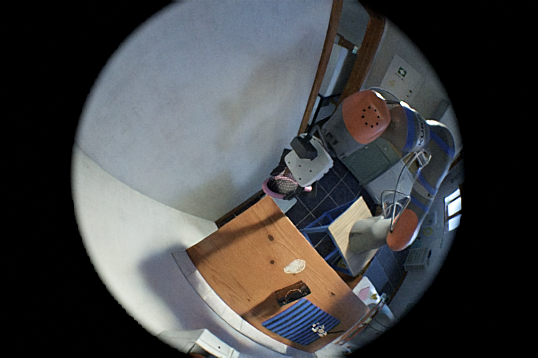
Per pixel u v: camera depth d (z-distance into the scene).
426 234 0.726
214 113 0.343
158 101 0.183
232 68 0.250
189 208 0.655
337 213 1.341
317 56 0.344
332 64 0.788
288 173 1.481
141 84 0.113
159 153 0.290
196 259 0.377
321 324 0.226
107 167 0.133
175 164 0.373
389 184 1.048
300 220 1.299
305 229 1.037
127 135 0.161
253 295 0.329
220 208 0.993
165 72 0.140
